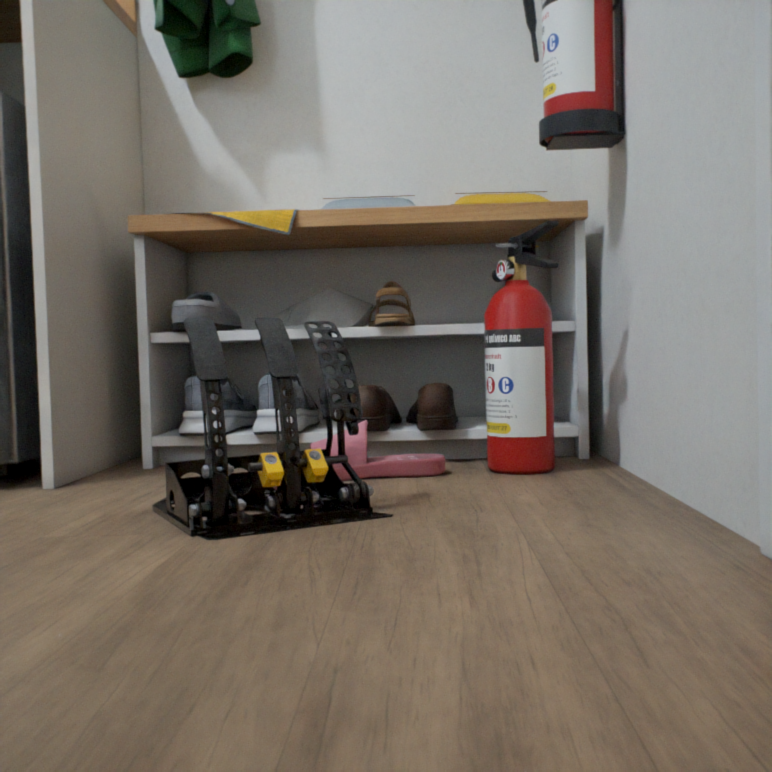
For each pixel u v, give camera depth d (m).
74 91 1.451
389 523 0.986
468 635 0.594
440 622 0.623
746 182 0.841
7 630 0.636
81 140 1.475
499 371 1.339
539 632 0.596
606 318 1.475
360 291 1.788
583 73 1.285
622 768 0.403
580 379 1.500
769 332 0.765
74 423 1.411
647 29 1.180
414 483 1.278
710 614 0.627
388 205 1.503
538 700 0.482
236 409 1.620
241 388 1.805
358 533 0.936
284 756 0.424
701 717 0.456
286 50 1.786
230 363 1.804
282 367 1.010
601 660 0.541
